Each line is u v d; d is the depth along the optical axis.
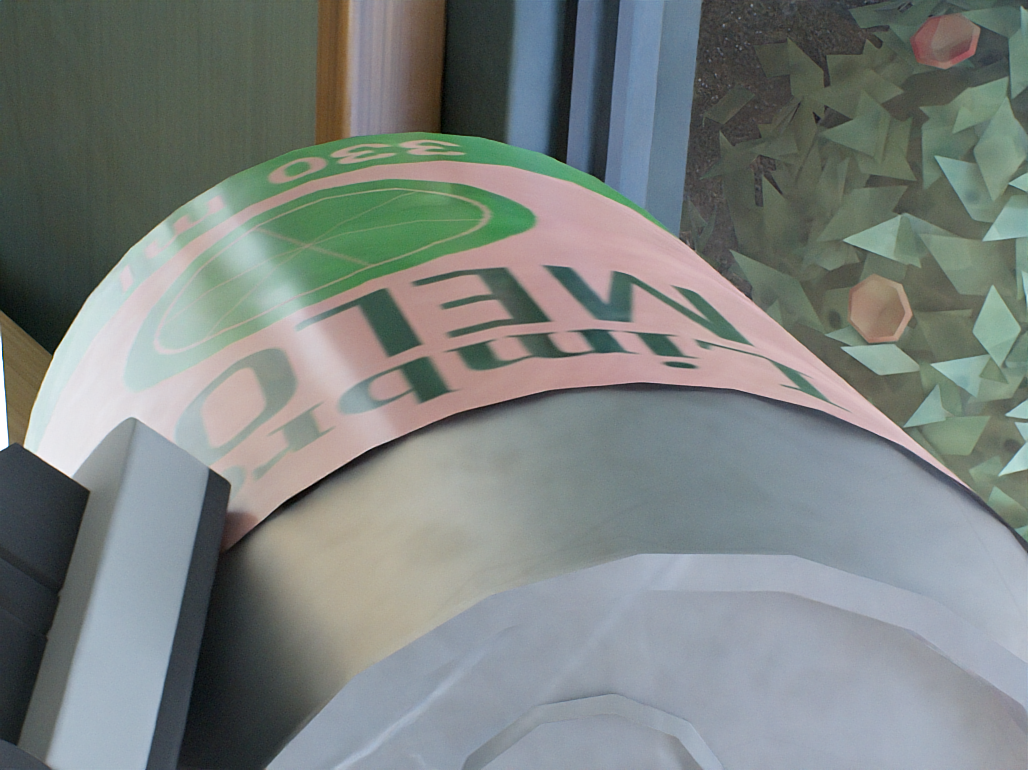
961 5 1.101
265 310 0.205
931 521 0.169
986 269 1.059
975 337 1.074
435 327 0.186
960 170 1.049
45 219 1.141
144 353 0.218
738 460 0.165
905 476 0.171
